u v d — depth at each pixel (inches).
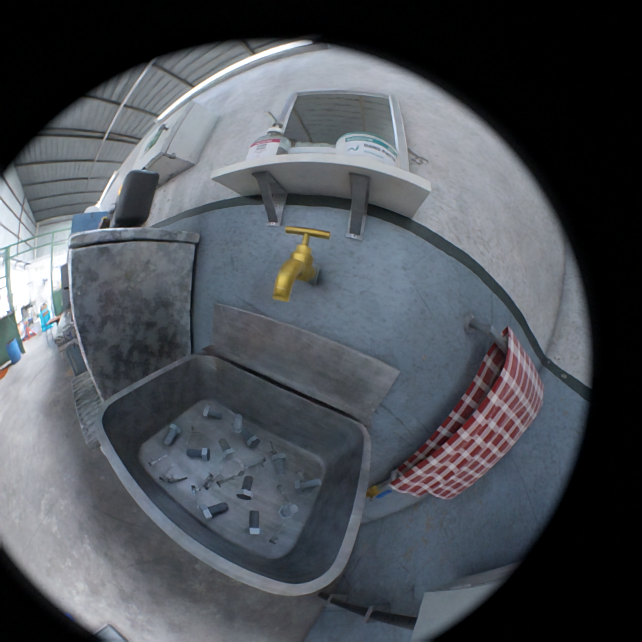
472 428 4.18
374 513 17.96
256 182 7.05
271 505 9.44
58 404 24.46
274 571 3.23
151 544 11.60
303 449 14.51
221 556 3.04
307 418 13.20
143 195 5.49
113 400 8.08
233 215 10.95
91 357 8.25
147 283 11.04
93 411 13.14
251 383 14.68
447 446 5.84
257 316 13.72
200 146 6.30
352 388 12.15
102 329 8.65
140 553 8.24
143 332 12.79
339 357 11.78
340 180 4.84
